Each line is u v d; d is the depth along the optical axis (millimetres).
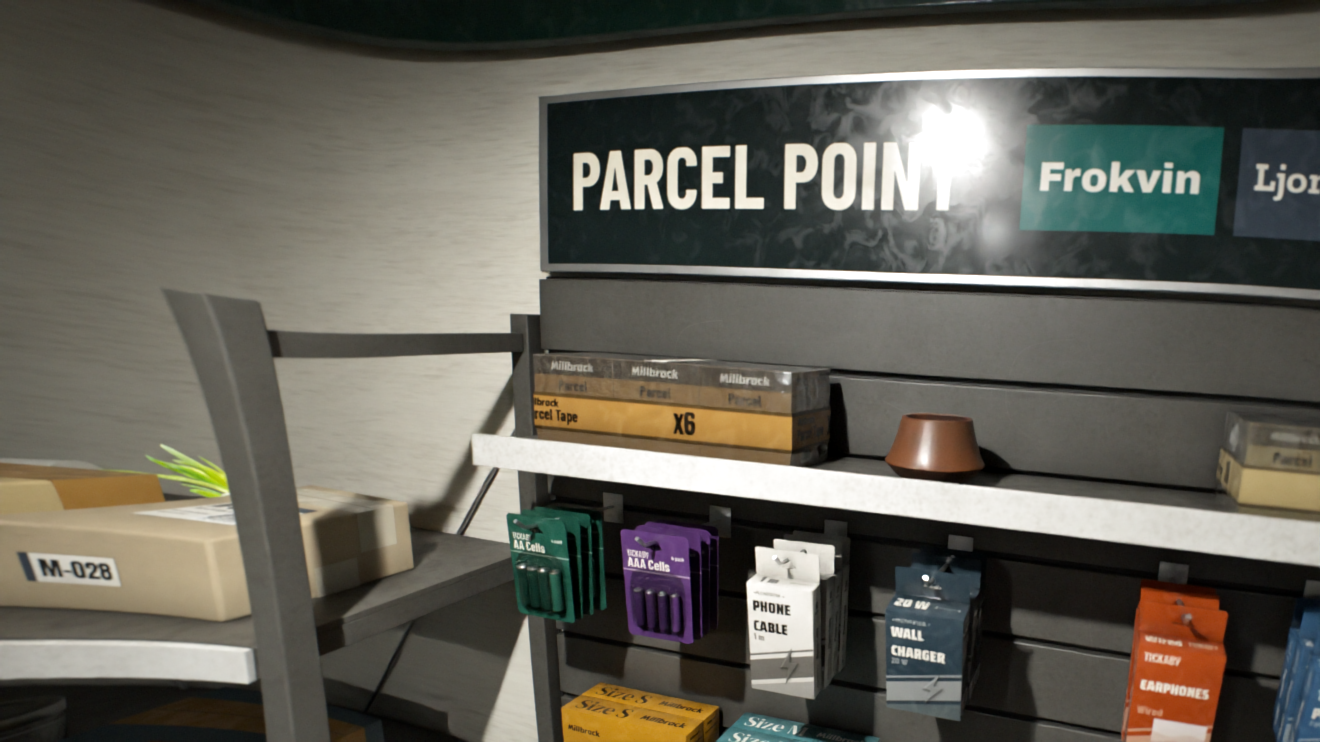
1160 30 721
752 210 847
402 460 1109
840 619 851
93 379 1225
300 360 1128
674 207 873
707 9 799
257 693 1105
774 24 802
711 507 946
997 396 819
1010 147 758
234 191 1085
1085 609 840
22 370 1242
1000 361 810
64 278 1185
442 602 899
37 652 733
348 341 722
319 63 1001
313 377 1128
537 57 913
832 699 956
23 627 761
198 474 974
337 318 1091
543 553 861
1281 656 791
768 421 755
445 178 988
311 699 720
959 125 767
